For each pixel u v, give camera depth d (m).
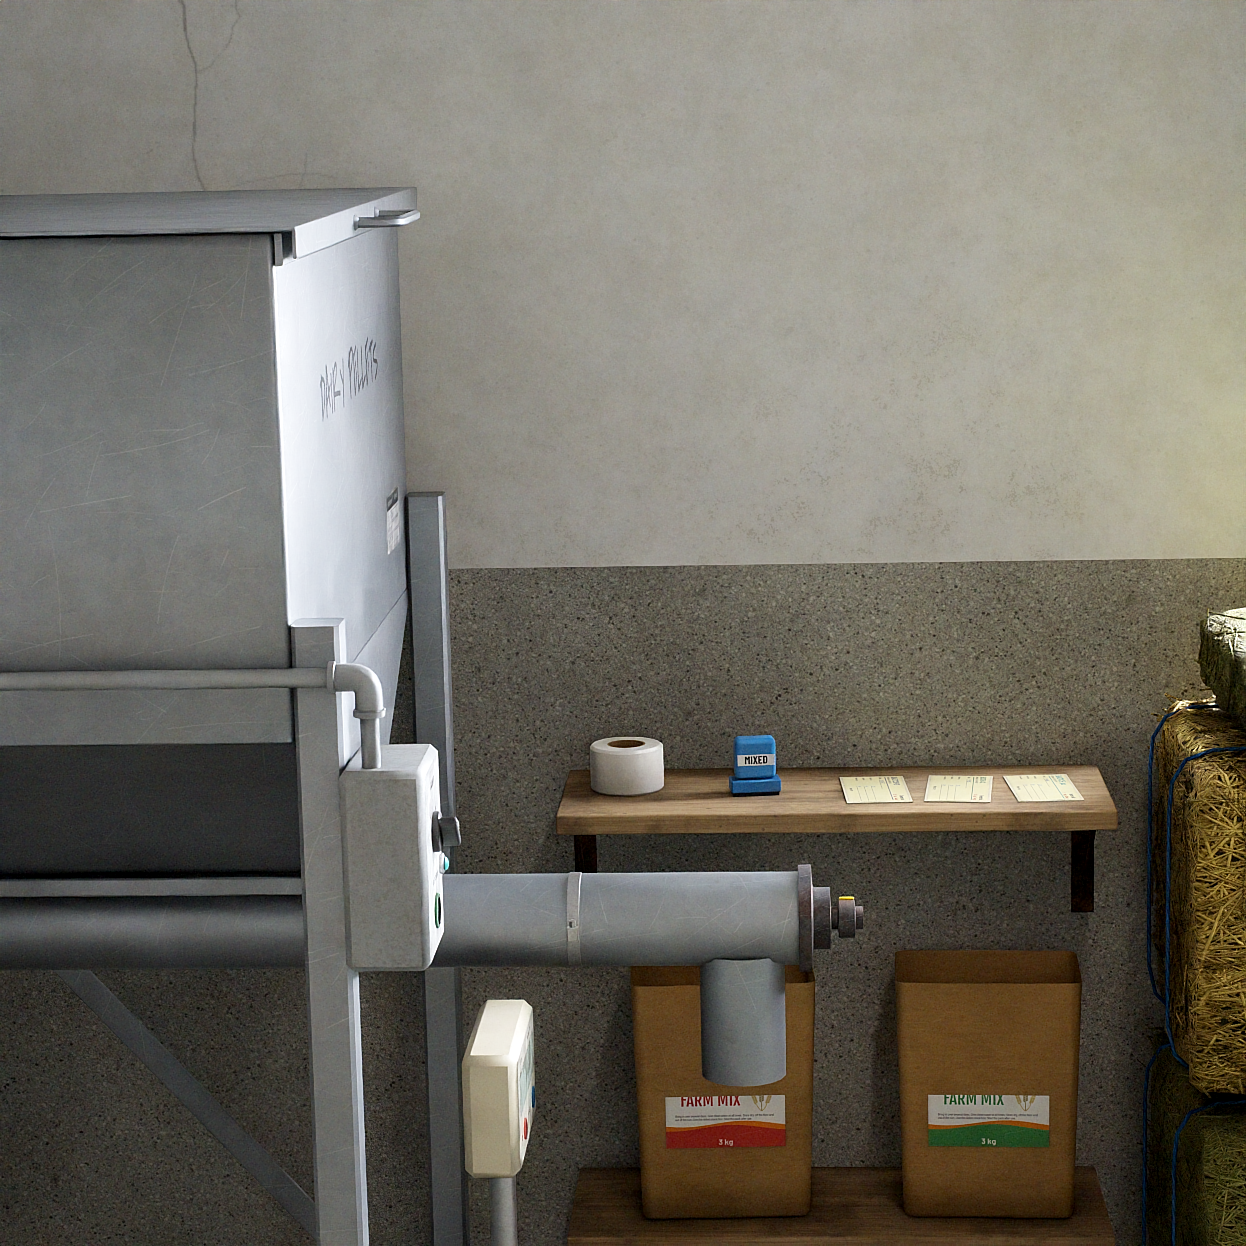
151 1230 3.575
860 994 3.479
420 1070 3.523
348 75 3.324
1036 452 3.358
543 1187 3.540
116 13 3.326
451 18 3.308
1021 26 3.277
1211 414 3.341
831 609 3.401
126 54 3.333
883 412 3.359
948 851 3.444
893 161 3.310
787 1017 3.309
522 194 3.337
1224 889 2.955
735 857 3.458
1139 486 3.359
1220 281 3.315
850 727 3.424
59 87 3.343
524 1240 3.553
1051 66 3.283
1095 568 3.378
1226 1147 3.008
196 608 2.517
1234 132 3.286
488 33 3.308
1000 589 3.387
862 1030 3.487
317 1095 2.582
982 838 3.439
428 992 3.365
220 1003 3.521
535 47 3.308
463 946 2.930
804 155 3.314
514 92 3.318
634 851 3.463
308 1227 3.440
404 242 3.354
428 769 2.527
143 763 2.587
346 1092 2.580
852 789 3.312
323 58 3.322
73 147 3.354
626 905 2.919
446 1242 3.416
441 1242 3.416
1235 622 3.204
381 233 3.117
